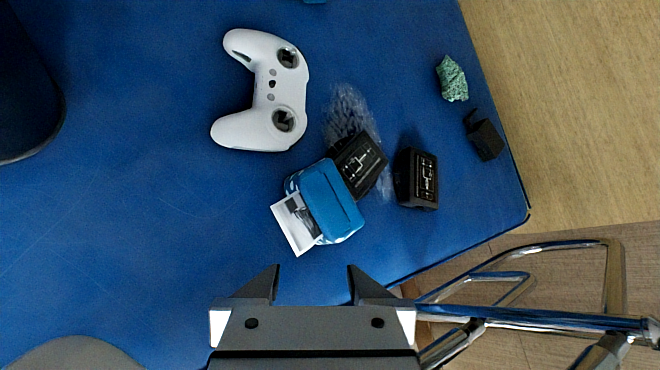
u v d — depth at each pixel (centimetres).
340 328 15.4
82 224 33.2
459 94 68.3
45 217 31.9
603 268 83.7
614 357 28.5
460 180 64.8
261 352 13.6
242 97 45.4
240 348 13.9
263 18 50.6
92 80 36.7
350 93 56.2
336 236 37.3
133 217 35.5
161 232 36.5
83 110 35.6
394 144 58.4
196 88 42.5
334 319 16.1
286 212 34.9
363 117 56.4
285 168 46.1
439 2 77.5
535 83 78.3
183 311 35.8
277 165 45.6
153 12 42.2
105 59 37.9
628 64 65.0
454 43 76.1
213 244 39.0
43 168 32.7
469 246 62.5
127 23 40.2
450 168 64.2
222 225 40.0
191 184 39.3
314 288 44.2
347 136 53.4
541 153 79.4
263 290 20.2
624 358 83.1
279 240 43.2
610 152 69.1
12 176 31.4
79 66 36.4
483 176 69.1
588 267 86.2
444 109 68.1
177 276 36.3
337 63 56.4
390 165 56.6
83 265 32.5
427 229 57.1
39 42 35.1
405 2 71.0
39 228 31.5
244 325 15.4
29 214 31.4
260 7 50.9
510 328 41.3
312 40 54.7
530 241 96.9
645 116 64.1
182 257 37.0
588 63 69.8
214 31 45.8
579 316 35.6
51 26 36.0
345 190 39.3
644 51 63.0
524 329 39.9
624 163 67.5
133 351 32.8
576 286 89.1
